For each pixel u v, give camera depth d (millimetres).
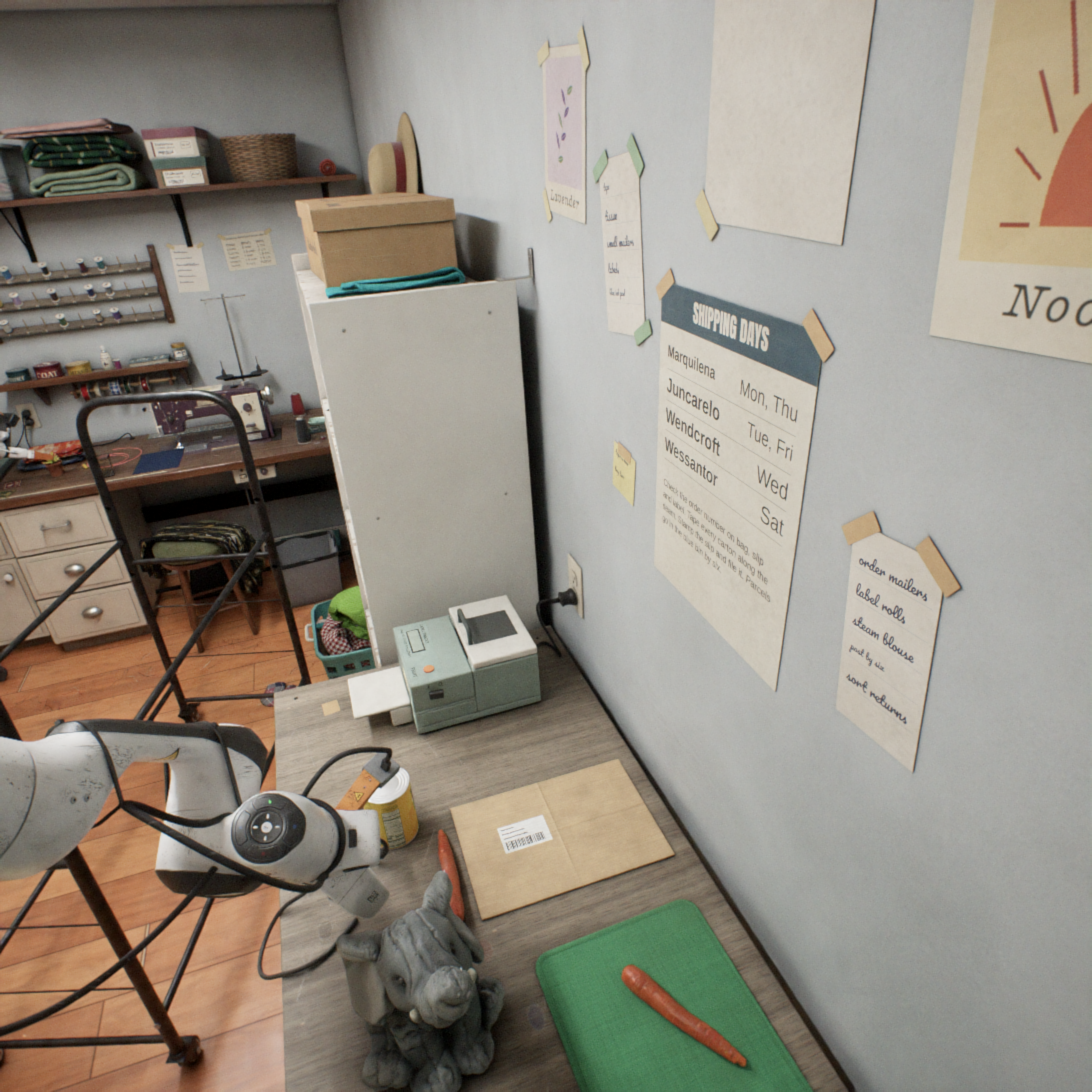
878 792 677
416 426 1358
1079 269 407
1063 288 418
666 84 774
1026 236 433
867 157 537
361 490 1376
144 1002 1513
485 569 1541
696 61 715
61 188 2722
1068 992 515
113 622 3171
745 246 702
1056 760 488
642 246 901
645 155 848
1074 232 406
